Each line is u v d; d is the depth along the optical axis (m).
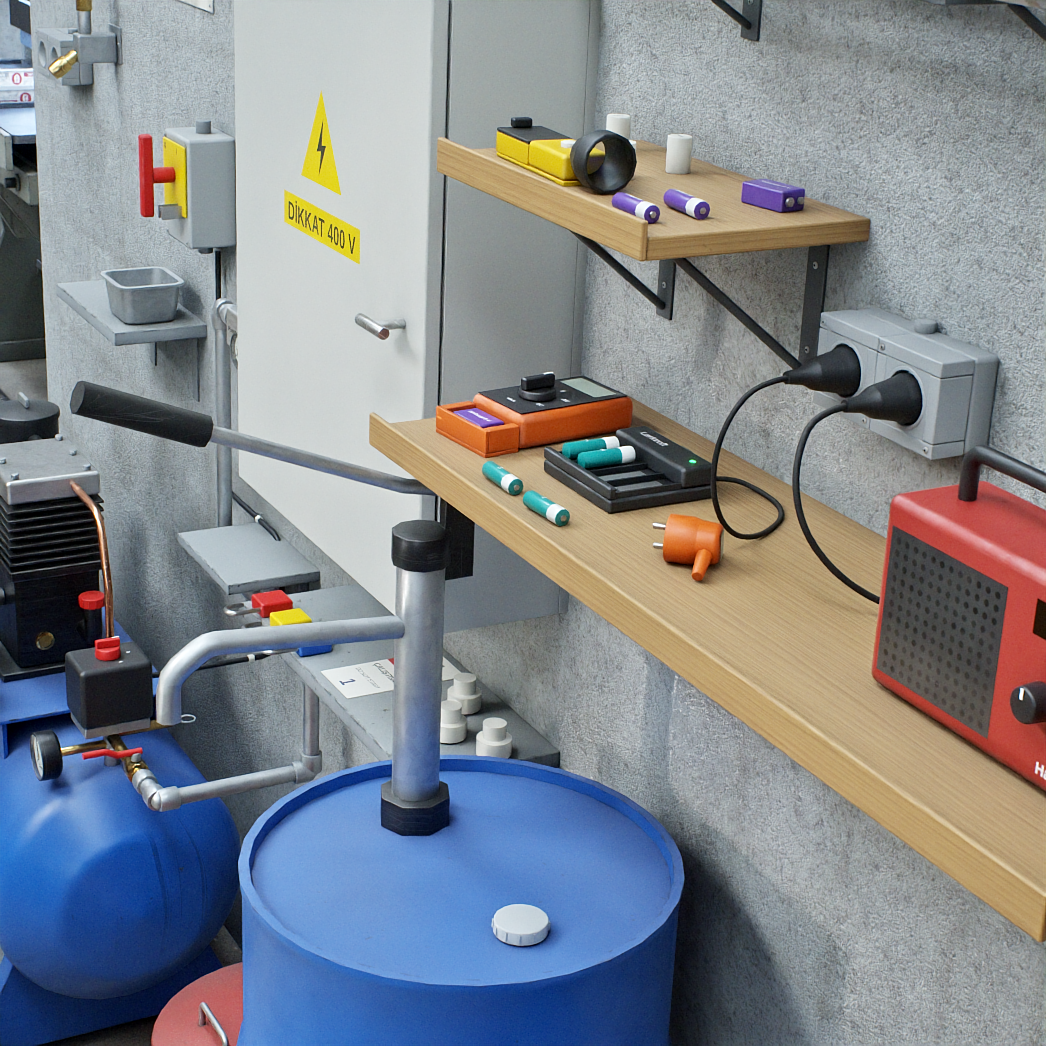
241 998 2.366
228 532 2.794
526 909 1.718
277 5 2.090
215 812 2.808
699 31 1.713
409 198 1.869
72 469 2.860
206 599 3.129
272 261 2.203
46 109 3.558
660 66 1.775
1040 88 1.361
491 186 1.646
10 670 2.915
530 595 2.040
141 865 2.714
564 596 2.060
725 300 1.573
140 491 3.366
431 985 1.614
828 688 1.318
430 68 1.794
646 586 1.467
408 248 1.886
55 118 3.515
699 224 1.499
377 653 2.337
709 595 1.456
